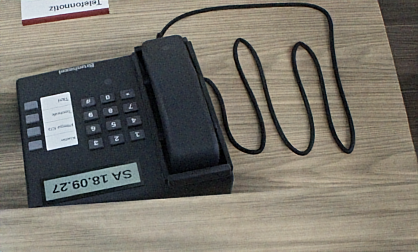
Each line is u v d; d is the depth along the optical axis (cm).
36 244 35.2
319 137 74.0
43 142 72.3
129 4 83.0
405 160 71.9
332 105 75.2
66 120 73.4
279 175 73.0
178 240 34.3
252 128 75.3
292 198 34.4
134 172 68.2
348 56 77.1
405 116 73.6
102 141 70.8
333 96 75.5
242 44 79.2
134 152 69.7
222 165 65.6
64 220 35.4
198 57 79.3
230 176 66.7
